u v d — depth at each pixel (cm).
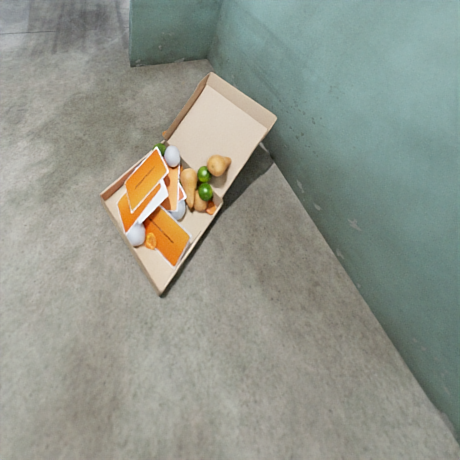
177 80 138.3
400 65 56.4
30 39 152.9
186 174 81.3
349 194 70.7
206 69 150.8
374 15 61.0
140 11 121.3
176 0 124.4
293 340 60.4
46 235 71.4
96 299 61.9
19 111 106.6
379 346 61.5
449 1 47.8
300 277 71.0
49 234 71.7
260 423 50.1
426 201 53.5
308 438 49.4
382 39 59.6
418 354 56.9
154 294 64.0
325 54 75.1
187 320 60.9
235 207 84.9
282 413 51.5
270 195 90.1
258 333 60.6
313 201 83.6
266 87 103.6
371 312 66.7
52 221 74.5
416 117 54.1
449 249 50.3
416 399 55.3
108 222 76.2
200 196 77.8
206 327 60.3
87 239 71.9
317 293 68.5
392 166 59.4
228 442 47.9
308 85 82.2
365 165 65.7
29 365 52.3
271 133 102.5
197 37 145.5
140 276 66.6
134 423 48.3
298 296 67.5
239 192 89.5
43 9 188.5
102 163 91.9
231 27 127.9
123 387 51.6
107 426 47.6
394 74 57.7
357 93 66.4
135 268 67.9
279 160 98.9
